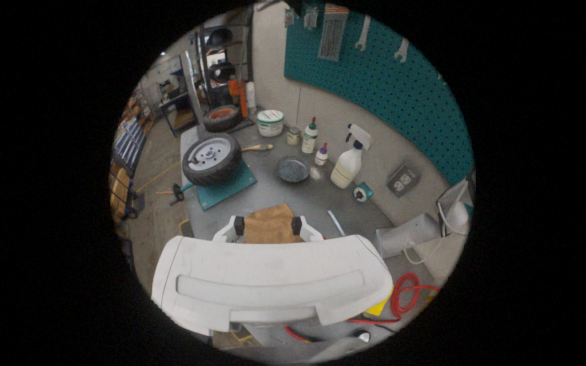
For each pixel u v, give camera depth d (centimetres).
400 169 31.4
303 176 54.0
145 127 213.0
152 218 106.6
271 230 33.4
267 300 5.8
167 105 150.3
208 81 61.6
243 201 46.4
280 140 69.5
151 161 165.0
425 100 16.7
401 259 35.0
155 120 268.0
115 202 67.1
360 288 6.4
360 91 31.6
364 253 9.4
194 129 74.7
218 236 10.4
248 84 71.9
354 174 44.8
